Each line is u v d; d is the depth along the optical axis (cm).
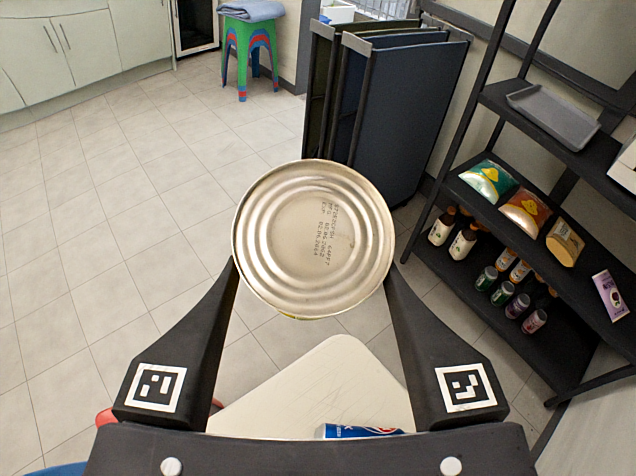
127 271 137.5
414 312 13.4
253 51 236.5
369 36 96.8
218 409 108.0
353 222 16.5
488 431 8.0
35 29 168.9
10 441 88.3
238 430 41.6
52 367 105.2
